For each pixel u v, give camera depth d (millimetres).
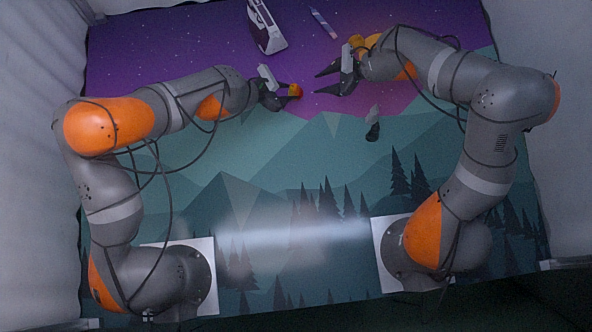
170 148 1501
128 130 831
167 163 1485
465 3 1687
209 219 1430
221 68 1080
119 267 936
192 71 1587
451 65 909
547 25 1288
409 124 1532
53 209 1282
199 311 1335
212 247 1393
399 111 1546
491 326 2172
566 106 1260
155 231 1417
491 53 1621
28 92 1180
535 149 1454
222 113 1120
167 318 1185
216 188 1461
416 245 1003
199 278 1281
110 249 906
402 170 1483
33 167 1188
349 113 1542
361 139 1514
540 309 2195
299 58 1605
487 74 795
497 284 2235
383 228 1414
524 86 737
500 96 748
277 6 1672
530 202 1452
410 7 1677
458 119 927
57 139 843
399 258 1269
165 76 1581
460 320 2182
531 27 1367
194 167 1481
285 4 1675
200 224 1425
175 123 982
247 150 1500
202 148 1501
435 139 1516
